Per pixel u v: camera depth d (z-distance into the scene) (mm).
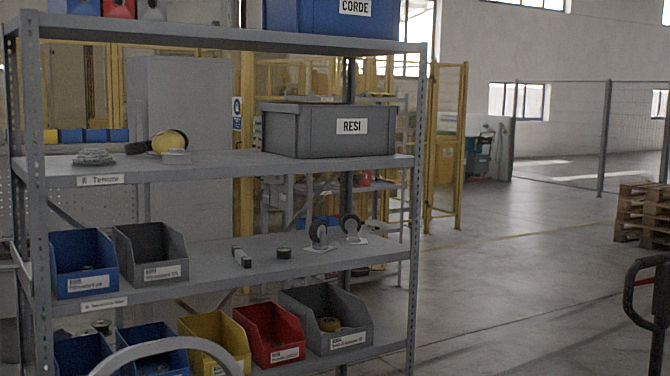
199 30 1609
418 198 2096
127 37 1678
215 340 2053
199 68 3538
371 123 2044
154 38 1689
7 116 1758
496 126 12453
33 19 1394
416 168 2073
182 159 1738
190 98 3534
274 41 1730
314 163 1857
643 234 7169
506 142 12260
